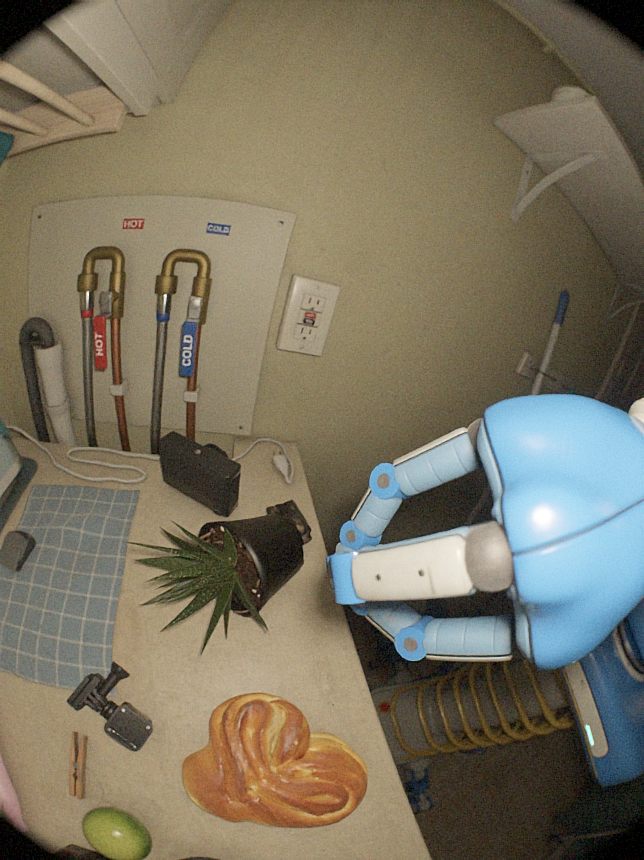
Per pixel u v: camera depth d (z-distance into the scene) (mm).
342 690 208
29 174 126
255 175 274
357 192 317
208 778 86
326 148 265
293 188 298
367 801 100
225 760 105
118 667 136
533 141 221
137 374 387
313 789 93
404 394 560
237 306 374
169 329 364
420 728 527
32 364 283
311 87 191
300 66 160
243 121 213
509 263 426
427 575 64
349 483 678
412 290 433
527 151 260
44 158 124
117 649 171
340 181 303
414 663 957
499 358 563
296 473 482
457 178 313
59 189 176
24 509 228
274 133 236
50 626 148
